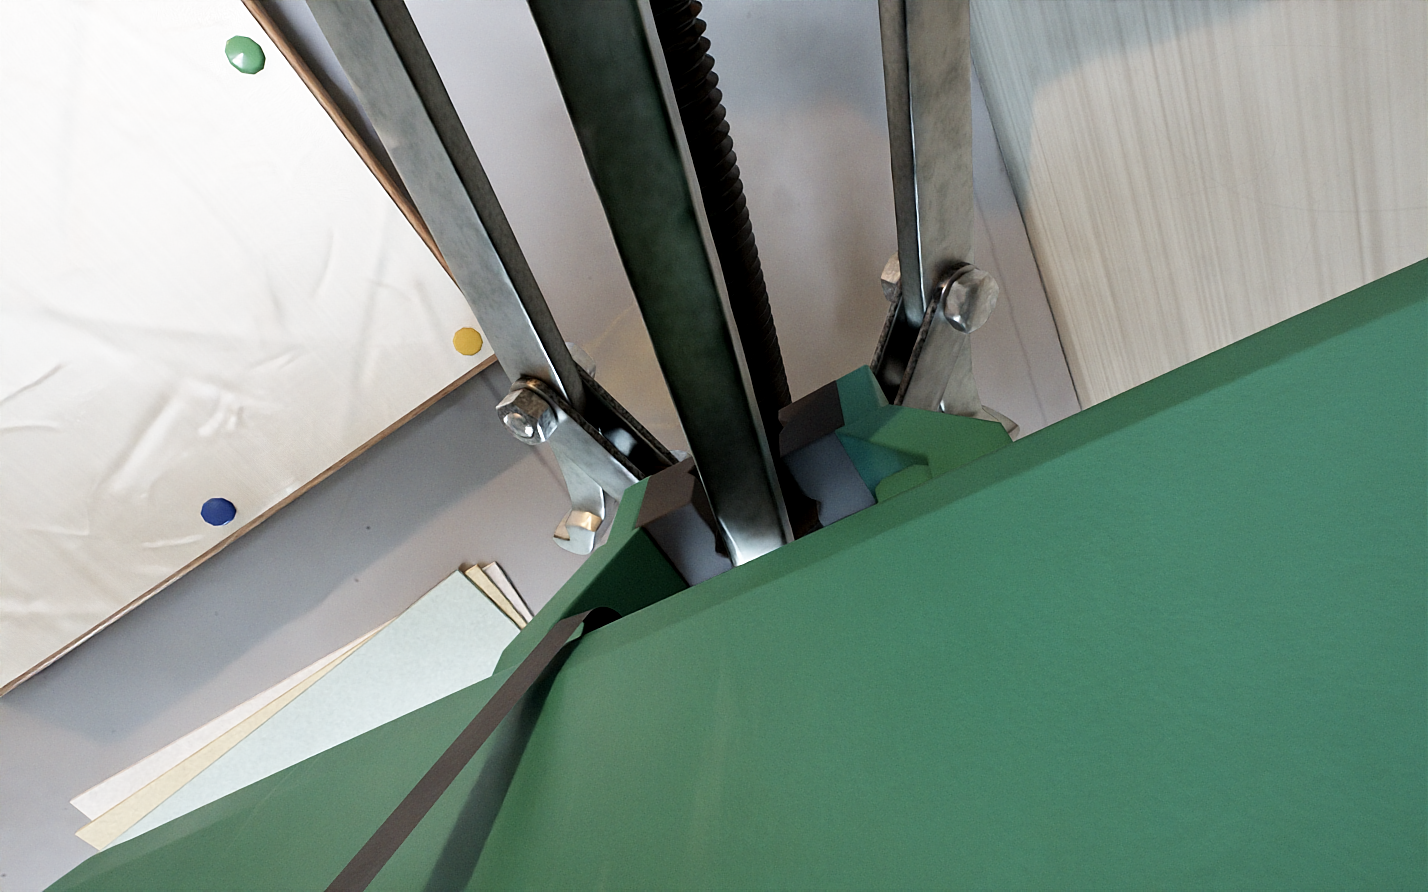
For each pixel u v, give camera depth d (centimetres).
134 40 20.8
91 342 22.5
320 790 6.6
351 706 30.3
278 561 28.4
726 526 7.7
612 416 18.4
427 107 12.8
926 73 13.3
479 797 5.2
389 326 25.0
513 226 27.7
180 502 24.5
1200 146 25.0
